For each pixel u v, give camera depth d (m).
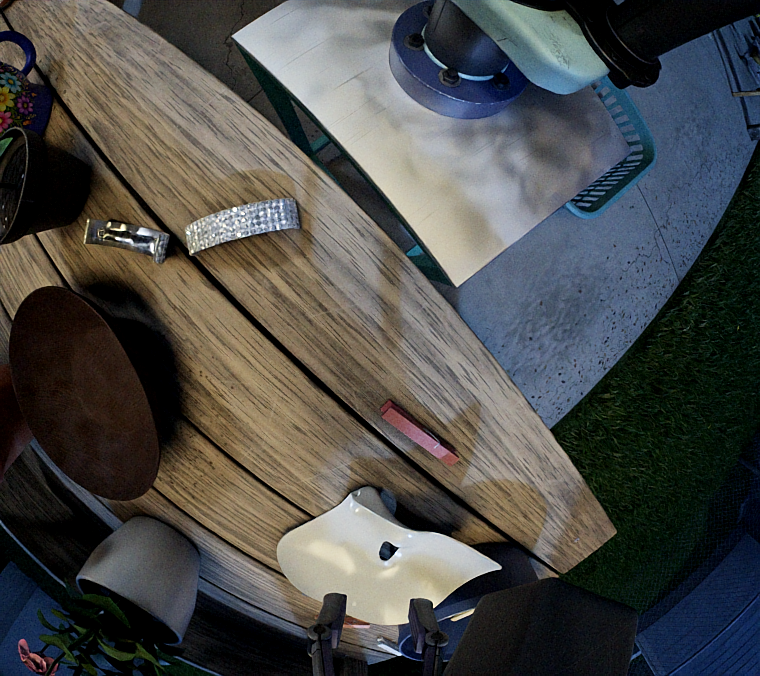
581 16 0.113
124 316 0.190
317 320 0.203
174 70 0.138
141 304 0.189
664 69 0.753
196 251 0.166
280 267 0.191
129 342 0.160
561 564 0.317
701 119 0.830
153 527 0.233
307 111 0.299
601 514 0.292
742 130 0.813
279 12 0.238
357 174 0.924
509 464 0.250
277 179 0.175
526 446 0.245
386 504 0.252
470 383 0.224
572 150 0.317
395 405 0.221
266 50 0.257
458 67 0.235
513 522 0.275
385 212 0.967
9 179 0.094
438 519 0.262
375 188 0.348
